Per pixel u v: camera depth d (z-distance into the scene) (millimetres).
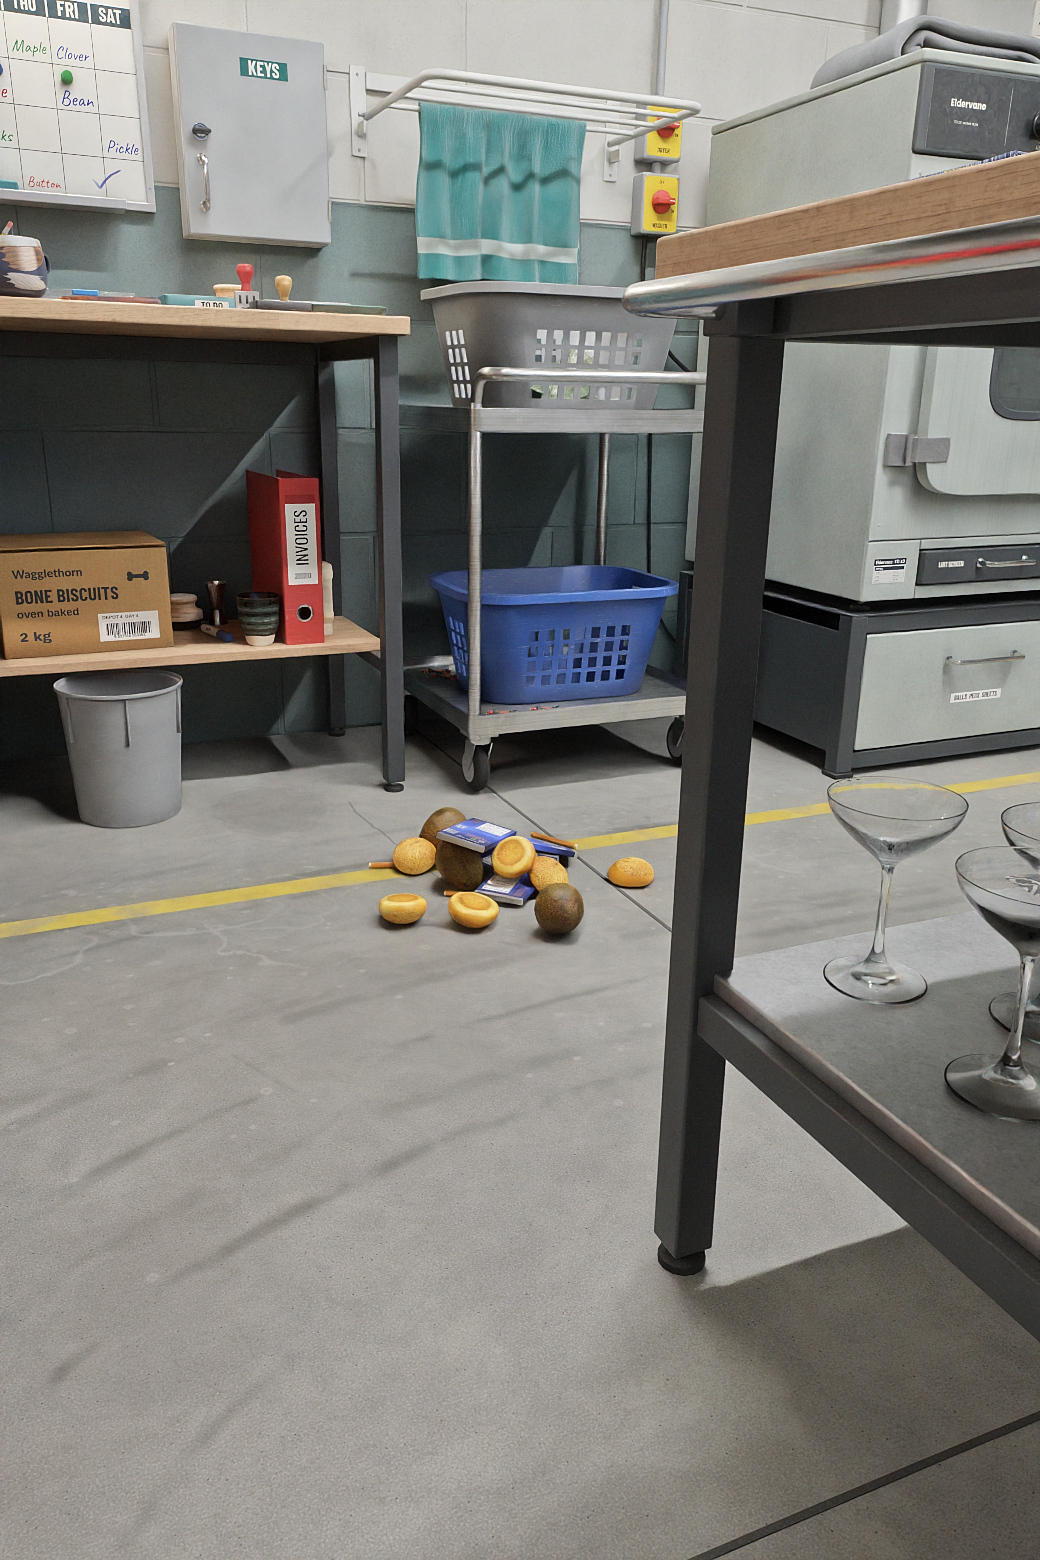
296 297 2445
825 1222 1128
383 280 2505
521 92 2498
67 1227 1107
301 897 1831
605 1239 1099
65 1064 1371
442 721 2836
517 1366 956
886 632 2405
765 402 830
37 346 2238
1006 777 2476
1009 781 2451
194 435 2442
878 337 859
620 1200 1153
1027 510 2435
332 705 2670
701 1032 969
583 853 2026
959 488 2296
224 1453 876
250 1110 1287
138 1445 882
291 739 2668
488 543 2772
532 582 2639
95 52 2174
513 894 1808
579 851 2035
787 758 2585
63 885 1863
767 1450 886
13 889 1846
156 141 2265
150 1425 899
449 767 2485
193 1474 859
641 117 2595
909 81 2075
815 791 2369
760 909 1815
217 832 2096
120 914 1762
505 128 2376
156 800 2120
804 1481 862
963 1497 853
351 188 2427
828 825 2180
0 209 2196
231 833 2093
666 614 3030
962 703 2528
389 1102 1305
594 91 2166
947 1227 723
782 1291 1041
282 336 2187
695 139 2692
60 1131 1248
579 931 1729
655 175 2624
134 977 1575
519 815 2206
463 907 1715
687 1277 1054
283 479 2204
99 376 2340
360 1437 890
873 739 2457
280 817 2175
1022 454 2334
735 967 978
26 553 2099
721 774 910
